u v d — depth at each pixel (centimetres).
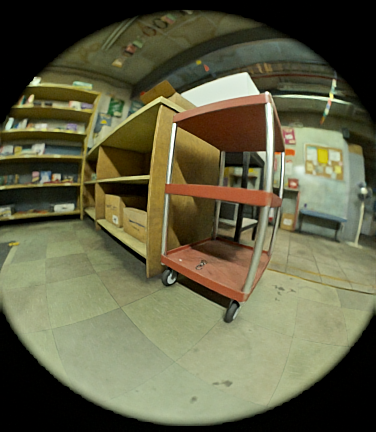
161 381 20.3
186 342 35.5
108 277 64.4
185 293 62.3
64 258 69.2
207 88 112.4
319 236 196.5
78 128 154.4
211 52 90.1
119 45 82.1
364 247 125.3
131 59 119.9
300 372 15.9
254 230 154.7
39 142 111.7
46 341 17.5
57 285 45.2
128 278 67.5
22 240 68.6
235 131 54.5
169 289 64.1
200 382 20.8
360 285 45.0
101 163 122.9
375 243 145.6
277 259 104.7
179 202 78.6
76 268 63.7
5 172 76.4
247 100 32.7
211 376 22.7
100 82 145.8
